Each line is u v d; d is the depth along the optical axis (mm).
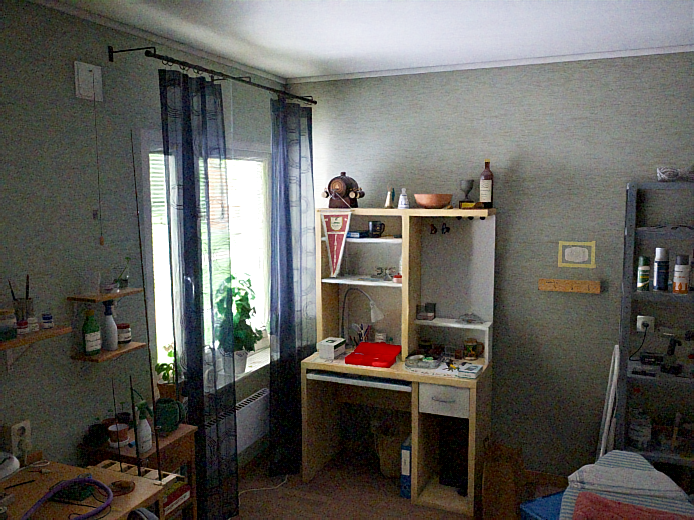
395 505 3443
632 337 3398
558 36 2945
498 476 3182
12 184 2231
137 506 2021
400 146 3795
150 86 2878
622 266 3363
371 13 2546
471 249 3642
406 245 3524
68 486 2081
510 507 3161
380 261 3896
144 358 2920
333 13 2543
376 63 3560
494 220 3570
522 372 3657
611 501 1746
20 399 2301
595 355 3485
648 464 1992
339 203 3682
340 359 3657
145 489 2121
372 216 3883
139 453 2457
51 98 2371
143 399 2758
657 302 3330
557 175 3457
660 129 3231
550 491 3595
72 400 2529
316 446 3806
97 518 1935
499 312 3671
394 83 3765
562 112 3409
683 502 1750
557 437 3619
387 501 3488
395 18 2622
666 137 3225
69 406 2516
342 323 3935
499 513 3191
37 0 2274
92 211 2585
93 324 2493
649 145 3260
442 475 3598
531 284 3579
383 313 3927
